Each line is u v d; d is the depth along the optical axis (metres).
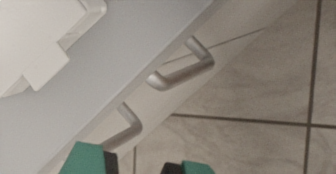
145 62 0.286
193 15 0.270
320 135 1.082
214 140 1.179
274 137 1.122
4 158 0.337
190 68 0.426
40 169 0.328
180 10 0.272
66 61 0.277
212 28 0.566
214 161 1.187
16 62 0.290
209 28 0.553
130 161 1.276
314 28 1.052
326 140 1.079
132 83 0.297
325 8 1.037
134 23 0.284
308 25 1.056
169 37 0.277
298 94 1.087
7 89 0.297
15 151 0.332
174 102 0.955
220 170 1.185
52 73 0.282
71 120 0.311
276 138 1.121
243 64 1.123
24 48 0.286
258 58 1.108
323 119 1.075
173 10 0.274
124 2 0.285
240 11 0.602
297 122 1.098
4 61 0.293
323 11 1.040
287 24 1.072
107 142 0.461
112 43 0.292
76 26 0.278
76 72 0.304
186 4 0.271
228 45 0.798
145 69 0.289
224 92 1.151
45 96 0.316
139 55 0.286
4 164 0.338
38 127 0.322
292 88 1.090
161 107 0.873
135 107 0.662
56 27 0.276
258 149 1.141
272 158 1.132
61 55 0.277
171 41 0.279
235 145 1.161
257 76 1.115
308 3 1.049
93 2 0.276
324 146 1.083
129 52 0.288
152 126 1.052
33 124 0.323
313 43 1.058
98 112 0.304
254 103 1.127
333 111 1.064
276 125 1.116
